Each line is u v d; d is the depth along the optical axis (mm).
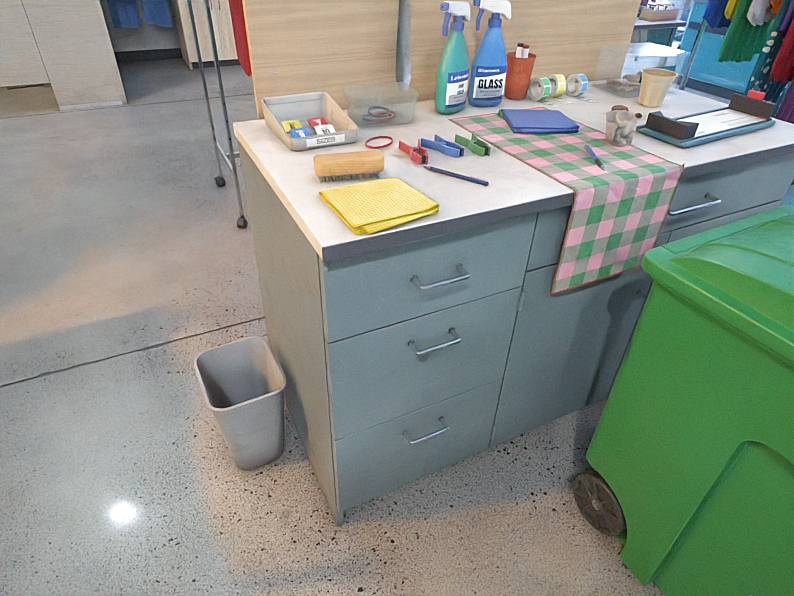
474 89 1349
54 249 2338
